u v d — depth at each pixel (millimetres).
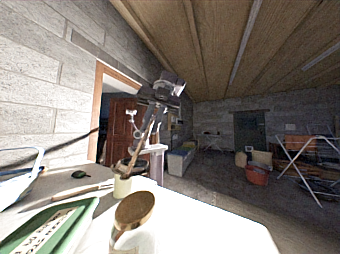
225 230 196
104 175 420
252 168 1526
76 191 298
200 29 1082
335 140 2188
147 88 206
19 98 449
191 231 194
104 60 799
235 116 3317
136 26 986
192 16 893
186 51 1392
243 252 162
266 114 2910
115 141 1568
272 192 1143
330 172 1459
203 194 1096
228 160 2303
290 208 912
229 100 3423
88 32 703
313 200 1019
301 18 966
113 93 1824
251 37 1170
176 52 1412
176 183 1311
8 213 230
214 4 864
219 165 1979
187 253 160
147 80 1317
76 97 635
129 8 872
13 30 439
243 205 939
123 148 1559
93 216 225
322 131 2378
